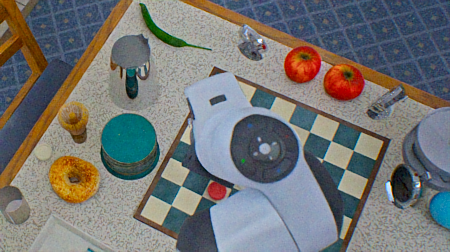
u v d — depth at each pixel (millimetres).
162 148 1244
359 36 2142
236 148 677
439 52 2086
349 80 1200
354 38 2141
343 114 1235
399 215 1141
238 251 697
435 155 1120
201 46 1333
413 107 1225
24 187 1240
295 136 675
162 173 1216
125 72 1180
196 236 714
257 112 690
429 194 1151
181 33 1352
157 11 1382
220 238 706
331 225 702
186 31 1352
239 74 1295
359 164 1183
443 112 1152
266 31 1331
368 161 1184
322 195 703
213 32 1344
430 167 1117
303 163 682
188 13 1371
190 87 834
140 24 1372
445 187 1134
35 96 1628
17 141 1575
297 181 679
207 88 829
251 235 700
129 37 1209
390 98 1166
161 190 1202
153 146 1175
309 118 1233
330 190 710
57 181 1203
